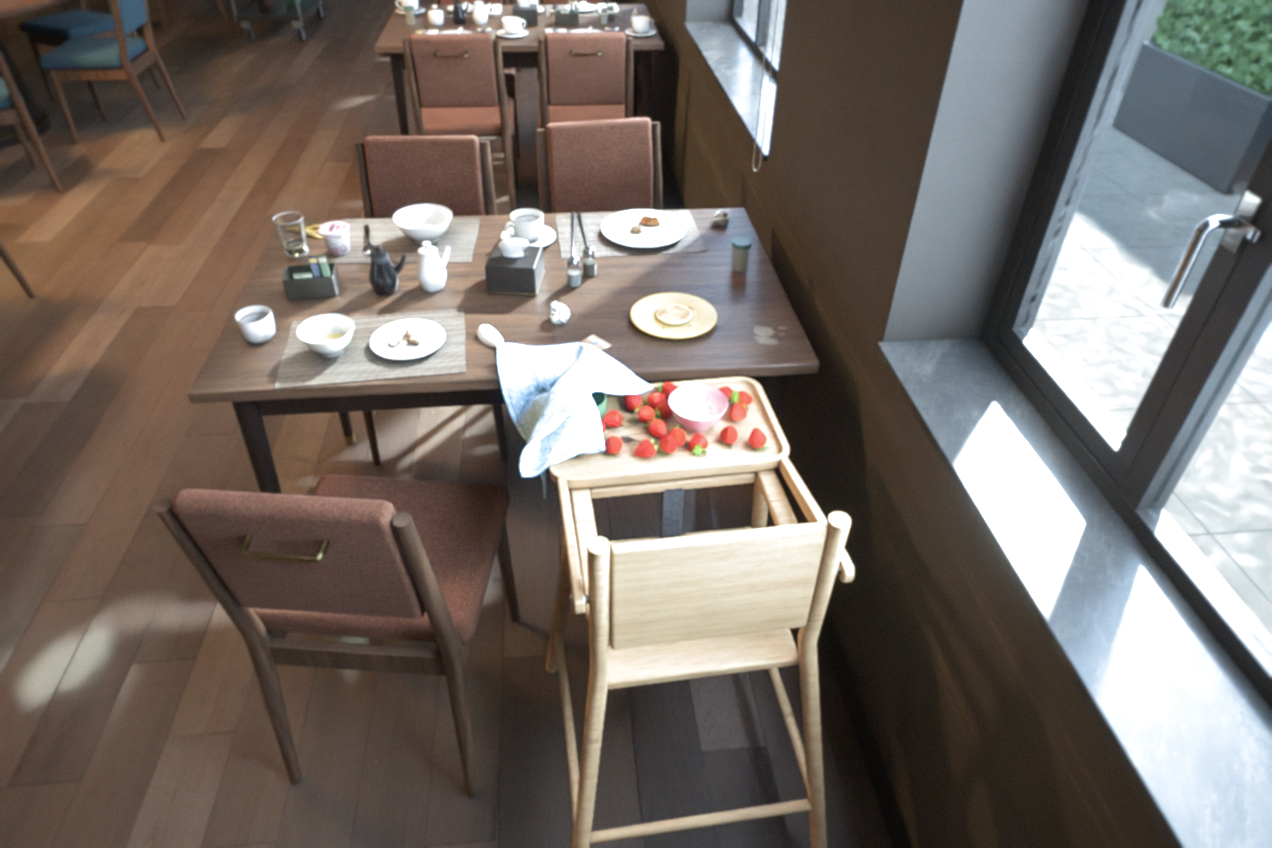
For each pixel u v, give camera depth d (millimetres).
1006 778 1241
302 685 1987
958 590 1363
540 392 1716
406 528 1242
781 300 1974
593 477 1476
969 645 1335
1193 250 1018
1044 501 1274
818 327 2021
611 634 1266
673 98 4115
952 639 1394
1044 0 1257
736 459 1541
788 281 2260
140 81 5646
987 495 1283
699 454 1540
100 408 2816
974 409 1456
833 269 1890
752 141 2526
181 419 2777
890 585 1653
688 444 1573
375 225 2251
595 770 1427
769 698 1981
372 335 1820
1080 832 1063
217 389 1659
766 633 1450
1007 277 1532
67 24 4977
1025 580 1149
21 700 1943
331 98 5431
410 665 1598
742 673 2034
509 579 2026
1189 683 1023
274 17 6275
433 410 2837
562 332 1846
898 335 1620
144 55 4713
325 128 4988
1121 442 1247
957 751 1398
